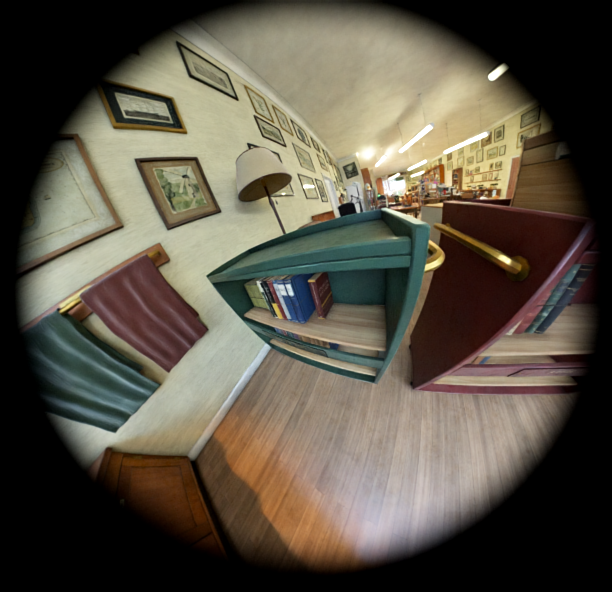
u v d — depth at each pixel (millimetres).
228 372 707
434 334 325
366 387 570
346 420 447
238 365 791
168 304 394
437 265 128
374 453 261
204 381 540
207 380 560
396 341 214
